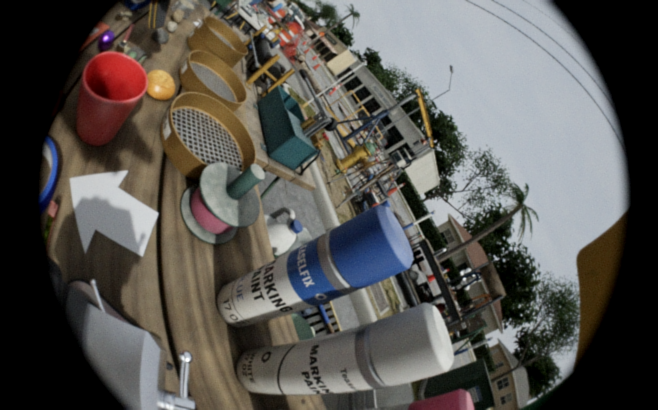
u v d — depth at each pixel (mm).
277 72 1243
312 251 200
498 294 3001
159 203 261
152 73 279
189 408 58
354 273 178
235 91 562
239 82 553
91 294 107
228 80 551
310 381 163
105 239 157
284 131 984
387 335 153
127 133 231
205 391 163
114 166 198
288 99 1254
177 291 215
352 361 153
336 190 3191
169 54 379
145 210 223
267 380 184
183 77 376
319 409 266
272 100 1110
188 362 78
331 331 938
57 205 96
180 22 468
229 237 330
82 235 128
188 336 193
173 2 462
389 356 140
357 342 164
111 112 150
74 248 113
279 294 205
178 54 412
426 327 139
